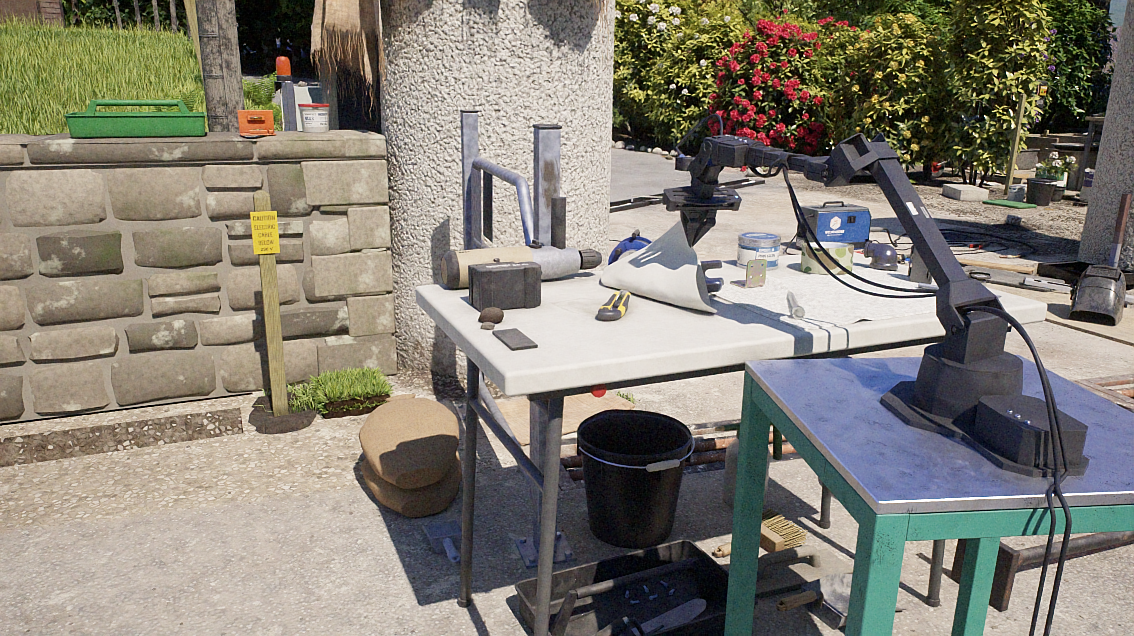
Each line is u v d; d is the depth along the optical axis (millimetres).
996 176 10684
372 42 3054
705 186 1540
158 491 2381
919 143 10144
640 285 1628
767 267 1890
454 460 2297
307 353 3170
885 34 10356
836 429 1085
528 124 2995
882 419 1120
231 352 3062
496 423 1614
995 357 1122
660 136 14145
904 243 6298
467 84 2937
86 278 2816
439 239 3124
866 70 11291
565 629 1751
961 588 1518
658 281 1602
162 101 2887
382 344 3273
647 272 1643
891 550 916
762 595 1922
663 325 1451
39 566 2010
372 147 3057
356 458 2606
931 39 9924
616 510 2085
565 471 2541
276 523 2219
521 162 3022
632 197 8661
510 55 2918
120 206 2788
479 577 1990
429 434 2300
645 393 3187
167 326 2948
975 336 1089
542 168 1804
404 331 3311
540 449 1993
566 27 2970
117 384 2932
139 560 2040
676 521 2258
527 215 2055
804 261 1867
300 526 2206
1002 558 1872
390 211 3288
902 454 1014
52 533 2155
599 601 1898
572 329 1420
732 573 1443
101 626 1794
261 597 1902
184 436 2947
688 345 1342
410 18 2958
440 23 2902
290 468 2533
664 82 13799
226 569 2008
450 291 1665
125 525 2198
